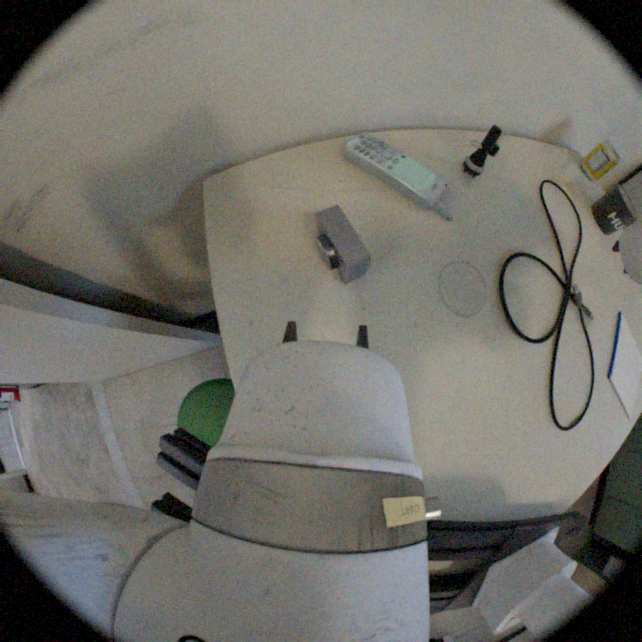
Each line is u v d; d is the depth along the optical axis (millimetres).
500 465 193
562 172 260
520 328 220
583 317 215
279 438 62
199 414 482
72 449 886
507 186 252
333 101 225
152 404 941
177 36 76
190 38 86
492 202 247
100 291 424
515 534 131
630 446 431
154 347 646
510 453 195
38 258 204
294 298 235
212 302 810
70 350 371
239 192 261
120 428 920
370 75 188
